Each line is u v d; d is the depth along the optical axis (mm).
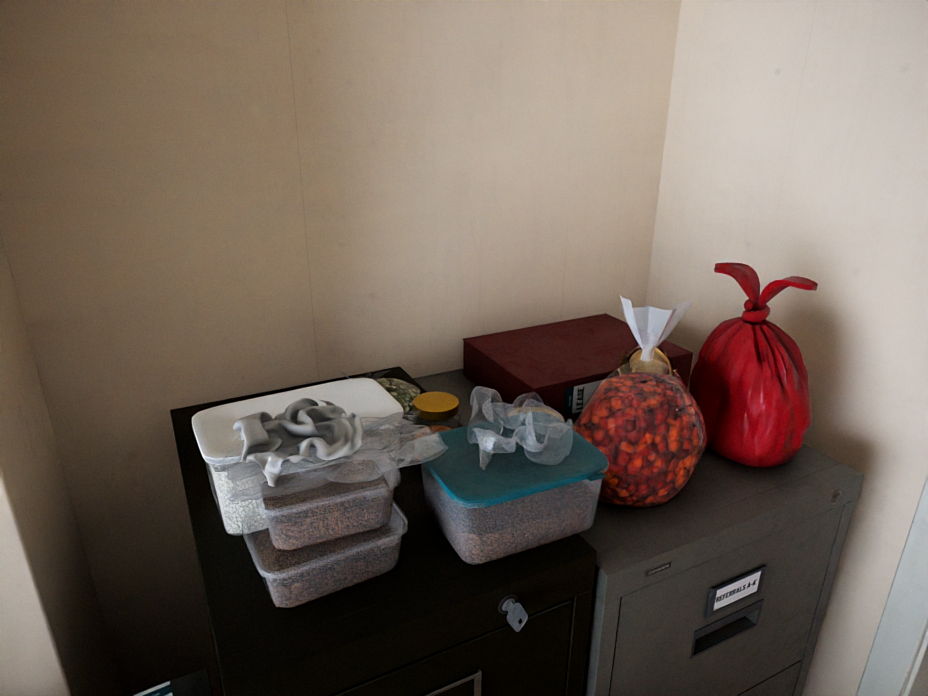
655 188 1371
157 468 1083
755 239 1183
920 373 965
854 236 1019
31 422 842
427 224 1158
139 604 1152
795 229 1108
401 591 662
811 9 1020
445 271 1207
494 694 726
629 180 1332
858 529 1097
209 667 1265
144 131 911
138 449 1058
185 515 1135
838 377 1083
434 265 1192
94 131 884
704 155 1254
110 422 1024
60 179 885
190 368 1052
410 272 1175
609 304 1423
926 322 946
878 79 949
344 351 1168
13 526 681
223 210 994
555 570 699
